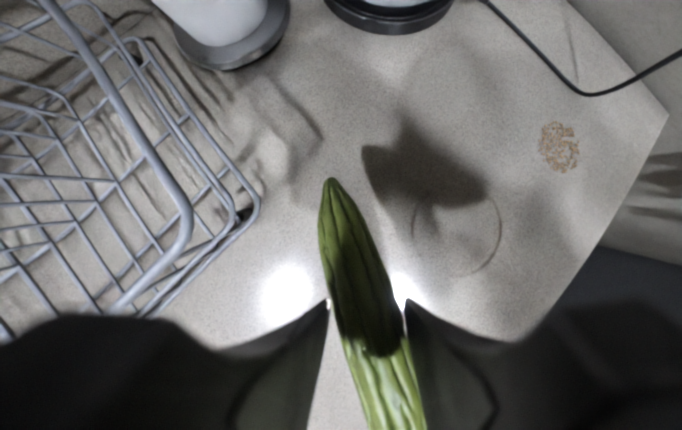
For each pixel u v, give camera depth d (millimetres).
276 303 195
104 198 179
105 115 208
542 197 229
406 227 215
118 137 206
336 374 188
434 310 204
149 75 219
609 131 249
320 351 92
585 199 232
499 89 245
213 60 214
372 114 229
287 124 222
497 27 258
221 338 185
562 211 228
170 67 222
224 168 191
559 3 274
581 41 267
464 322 204
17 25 165
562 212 228
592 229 228
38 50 181
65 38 188
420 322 84
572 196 232
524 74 251
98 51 215
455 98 239
